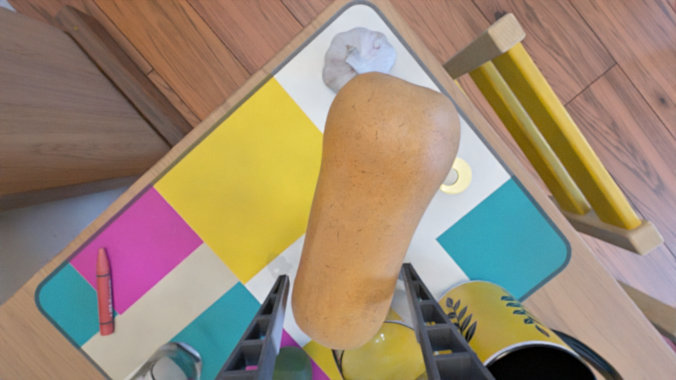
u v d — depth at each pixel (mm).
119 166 691
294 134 338
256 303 358
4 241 537
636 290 481
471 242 347
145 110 927
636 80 1003
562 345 237
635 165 1030
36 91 642
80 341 366
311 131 338
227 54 1014
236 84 1023
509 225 345
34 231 590
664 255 1058
